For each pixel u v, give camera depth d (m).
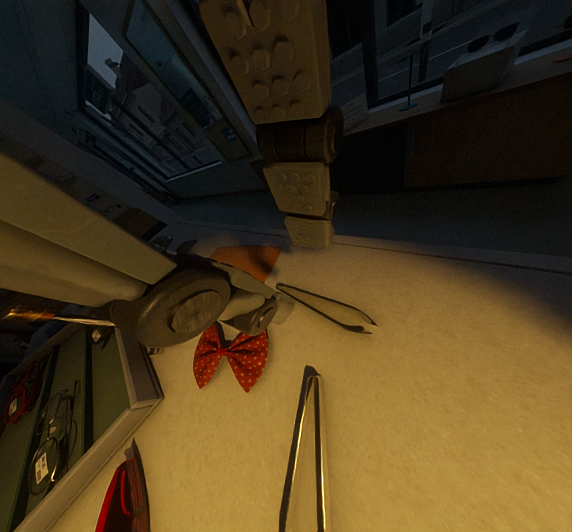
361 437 0.114
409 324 0.143
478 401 0.104
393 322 0.148
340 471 0.108
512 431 0.093
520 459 0.087
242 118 1.711
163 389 0.199
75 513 0.154
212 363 0.179
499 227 0.917
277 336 0.184
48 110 3.258
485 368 0.111
